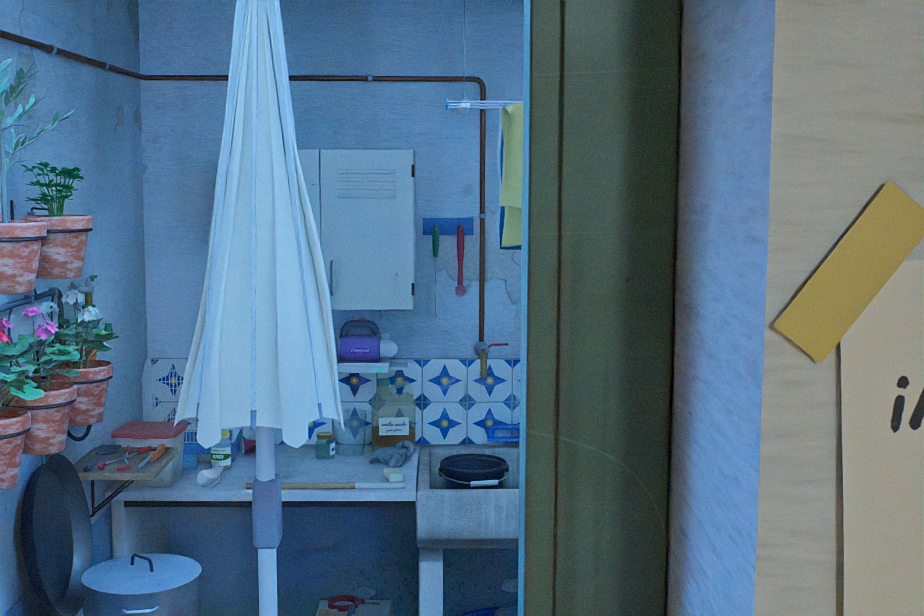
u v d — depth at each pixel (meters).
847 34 0.341
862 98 0.343
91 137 3.367
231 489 3.497
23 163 2.815
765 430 0.354
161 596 2.792
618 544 0.492
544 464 0.482
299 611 4.143
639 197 0.475
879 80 0.342
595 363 0.483
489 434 4.033
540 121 0.465
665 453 0.488
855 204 0.347
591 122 0.471
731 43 0.391
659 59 0.468
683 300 0.468
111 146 3.574
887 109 0.343
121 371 3.694
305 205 2.312
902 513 0.354
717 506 0.409
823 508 0.358
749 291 0.368
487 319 4.031
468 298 4.021
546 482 0.483
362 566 4.127
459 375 4.041
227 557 4.113
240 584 4.126
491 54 3.923
